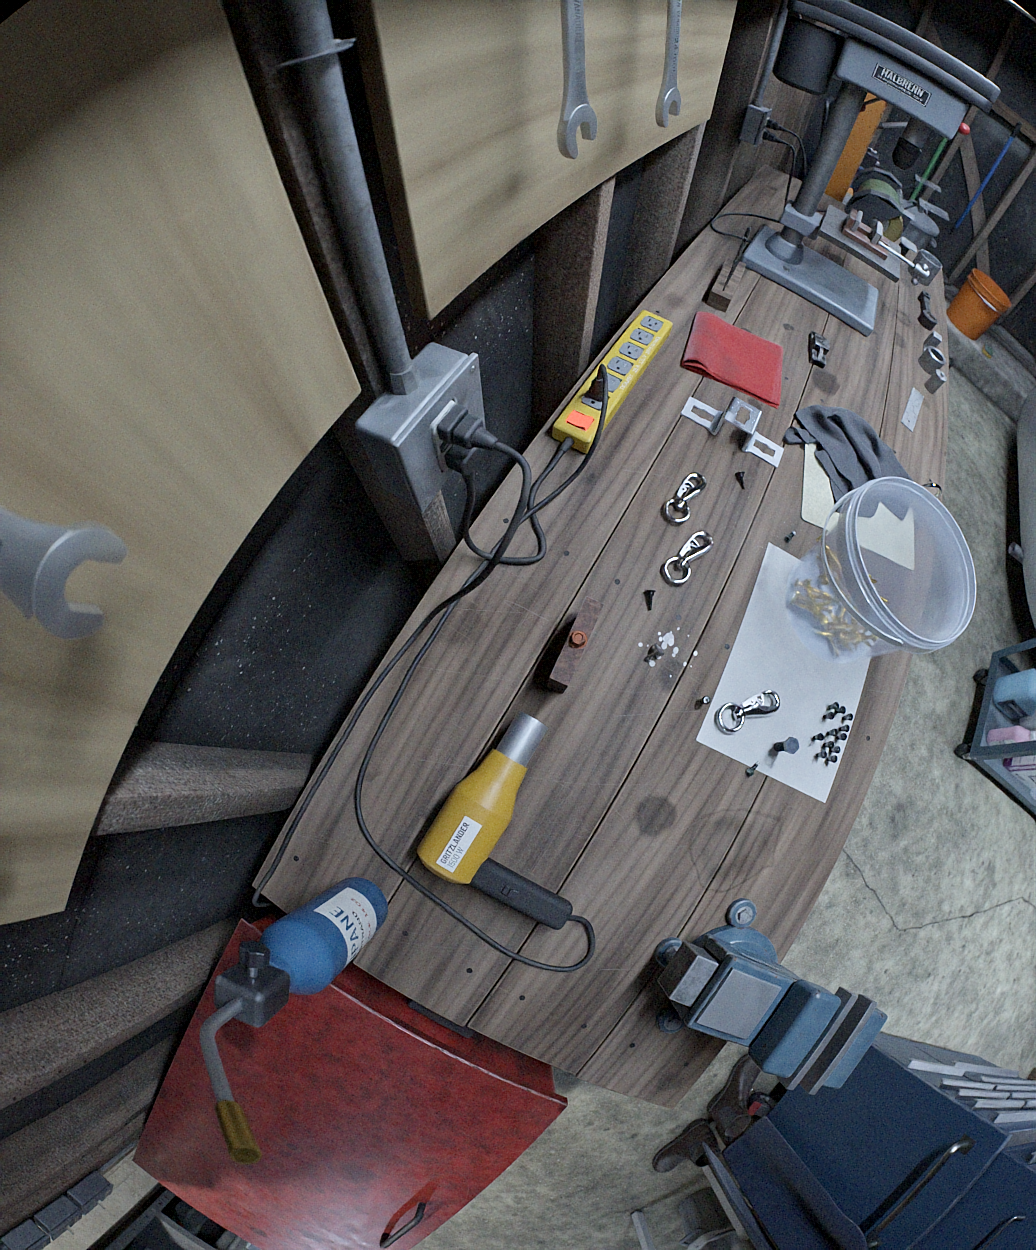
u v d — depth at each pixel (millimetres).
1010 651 1281
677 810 577
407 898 555
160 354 158
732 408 651
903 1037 1192
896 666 614
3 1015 233
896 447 700
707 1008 408
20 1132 204
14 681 157
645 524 657
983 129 698
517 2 123
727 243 818
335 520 559
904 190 1449
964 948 1263
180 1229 550
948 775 1431
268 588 505
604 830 573
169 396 177
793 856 560
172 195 107
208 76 72
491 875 517
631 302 987
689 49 271
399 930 545
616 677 613
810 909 543
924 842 1380
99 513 173
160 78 57
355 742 596
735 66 493
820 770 583
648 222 756
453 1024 568
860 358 747
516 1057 571
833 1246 377
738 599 635
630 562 645
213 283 158
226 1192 401
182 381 179
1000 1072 731
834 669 613
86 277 101
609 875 561
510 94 199
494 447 377
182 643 413
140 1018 416
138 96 58
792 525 660
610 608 632
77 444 144
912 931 1303
